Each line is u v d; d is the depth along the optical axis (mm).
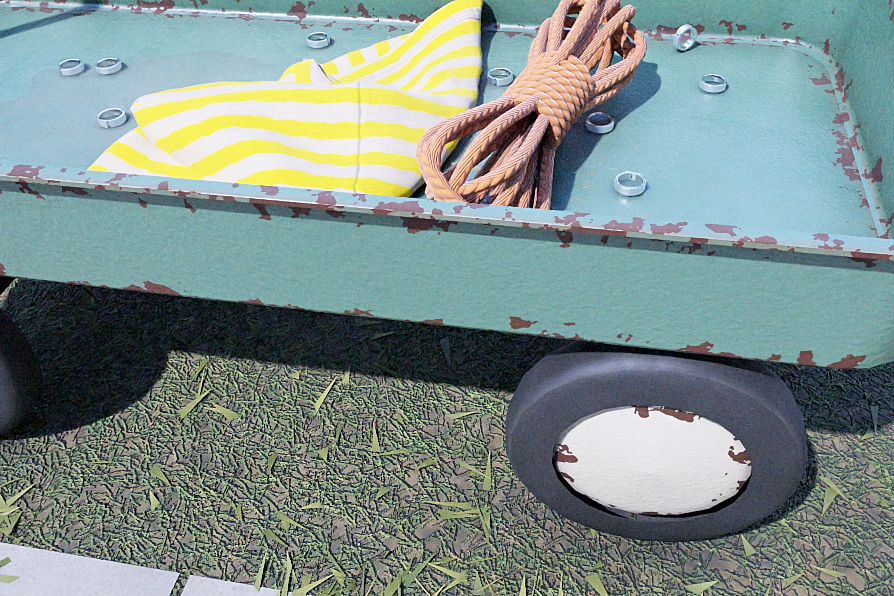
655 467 508
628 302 420
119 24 774
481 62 666
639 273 403
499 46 713
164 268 471
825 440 640
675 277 401
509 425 521
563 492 551
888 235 501
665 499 536
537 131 499
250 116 542
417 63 660
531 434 514
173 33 756
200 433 666
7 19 792
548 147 537
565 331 445
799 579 556
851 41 634
